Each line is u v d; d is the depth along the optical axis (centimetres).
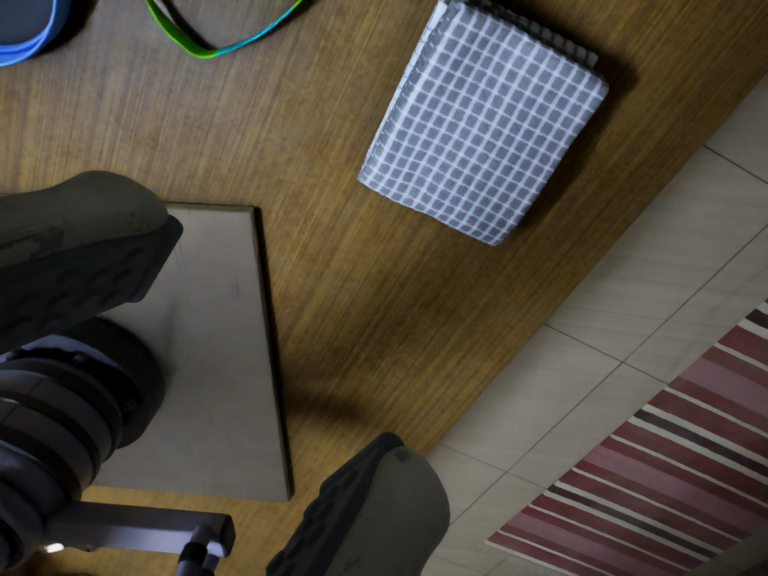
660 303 144.8
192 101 49.1
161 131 51.0
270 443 71.7
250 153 51.4
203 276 57.8
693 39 42.9
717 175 124.8
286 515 82.9
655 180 49.4
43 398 54.0
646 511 191.3
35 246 5.2
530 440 177.7
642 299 144.6
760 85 113.6
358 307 60.2
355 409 69.0
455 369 63.9
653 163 48.5
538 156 42.6
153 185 54.1
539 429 174.6
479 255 55.2
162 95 49.1
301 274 58.4
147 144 51.8
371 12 43.9
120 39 46.7
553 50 39.1
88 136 51.9
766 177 123.9
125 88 49.0
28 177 54.9
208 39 46.1
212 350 63.5
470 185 44.0
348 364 64.9
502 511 199.3
